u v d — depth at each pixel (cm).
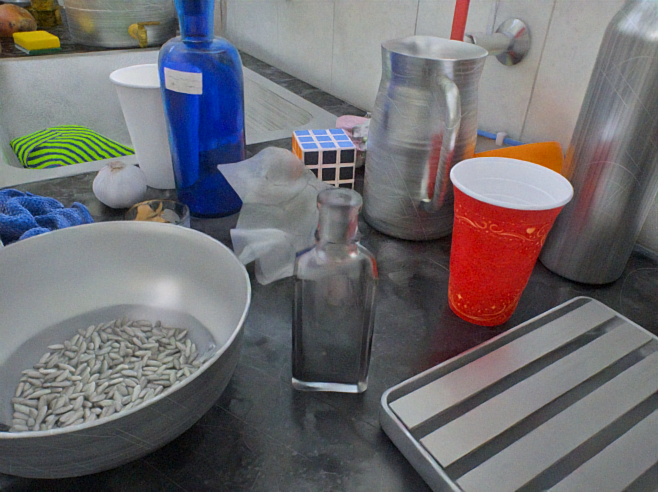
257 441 28.8
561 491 24.5
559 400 31.6
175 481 26.5
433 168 43.6
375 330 37.1
